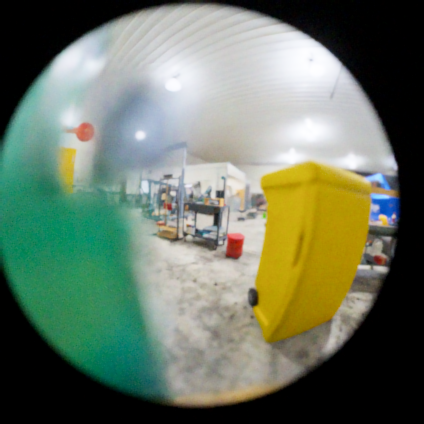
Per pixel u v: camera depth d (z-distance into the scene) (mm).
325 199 468
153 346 124
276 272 776
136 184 8322
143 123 101
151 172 118
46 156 106
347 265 488
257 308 882
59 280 53
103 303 79
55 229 55
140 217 116
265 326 647
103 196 84
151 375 112
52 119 90
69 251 63
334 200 466
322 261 489
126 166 96
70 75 81
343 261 486
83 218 72
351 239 476
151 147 113
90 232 78
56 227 56
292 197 684
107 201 87
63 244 59
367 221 462
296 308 512
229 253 2086
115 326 84
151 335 122
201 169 7805
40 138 82
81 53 72
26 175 71
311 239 489
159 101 110
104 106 118
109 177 121
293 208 670
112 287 89
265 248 1004
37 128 76
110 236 90
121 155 91
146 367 107
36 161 85
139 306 111
